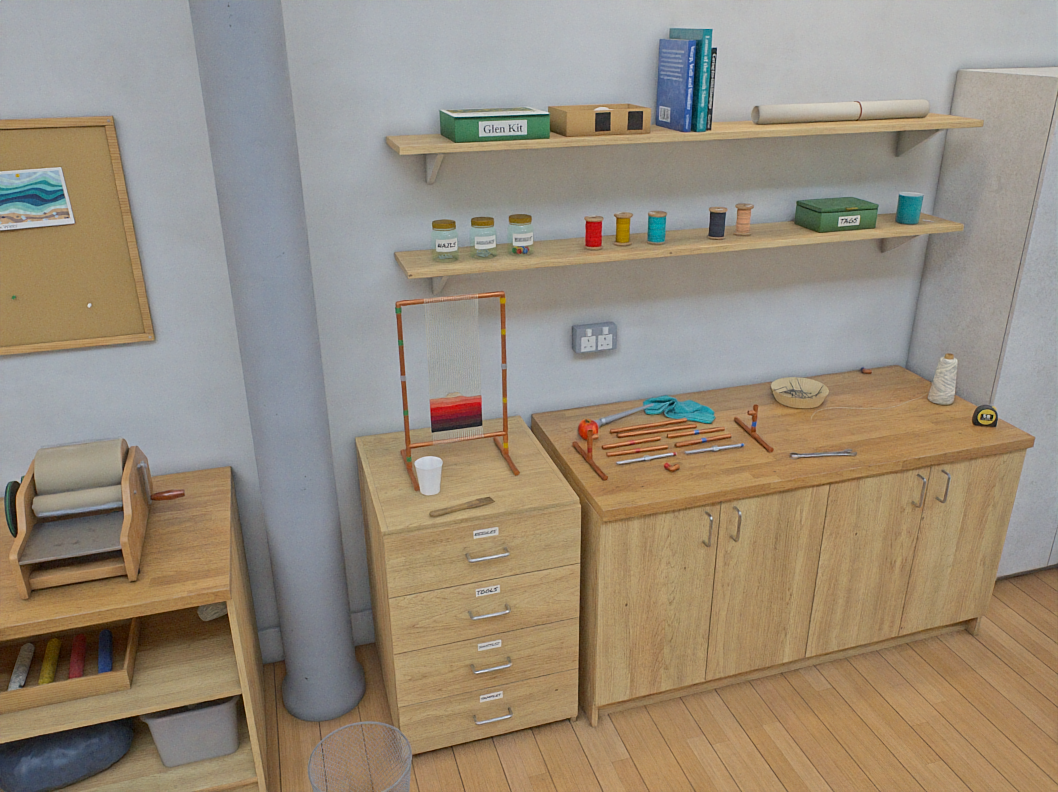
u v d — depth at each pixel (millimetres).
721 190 2928
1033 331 2978
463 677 2589
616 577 2567
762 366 3252
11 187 2295
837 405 3082
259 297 2290
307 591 2658
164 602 2143
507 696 2668
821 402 3076
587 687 2791
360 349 2762
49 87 2247
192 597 2161
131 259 2444
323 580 2667
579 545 2532
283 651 2838
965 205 3062
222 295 2573
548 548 2503
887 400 3119
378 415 2865
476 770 2642
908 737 2754
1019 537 3363
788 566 2760
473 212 2703
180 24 2281
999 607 3355
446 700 2603
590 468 2661
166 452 2701
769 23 2758
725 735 2765
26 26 2184
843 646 2981
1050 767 2642
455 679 2583
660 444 2808
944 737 2754
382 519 2397
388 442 2830
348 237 2618
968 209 3051
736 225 2851
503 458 2724
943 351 3251
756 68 2801
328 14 2375
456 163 2631
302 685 2806
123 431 2637
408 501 2485
